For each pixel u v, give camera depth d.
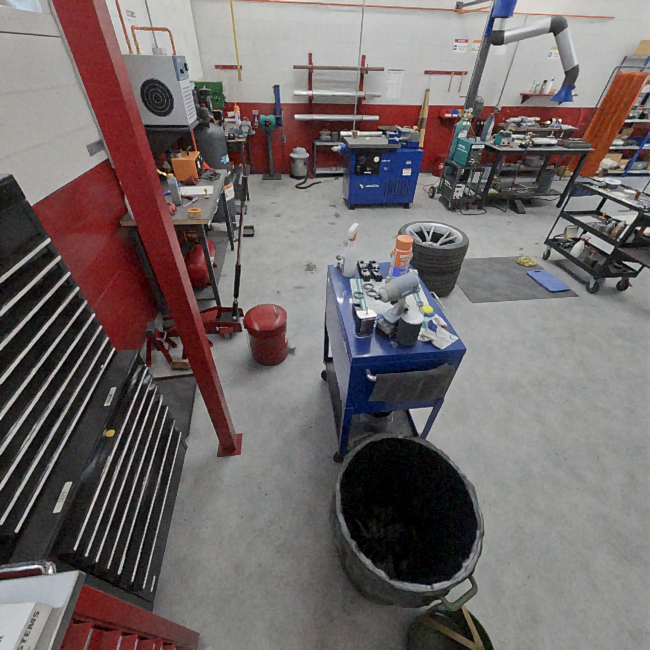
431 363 1.256
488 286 3.288
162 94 2.448
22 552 0.723
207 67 5.062
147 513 1.179
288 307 2.944
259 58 5.066
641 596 1.399
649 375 2.401
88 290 1.856
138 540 1.114
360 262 1.671
